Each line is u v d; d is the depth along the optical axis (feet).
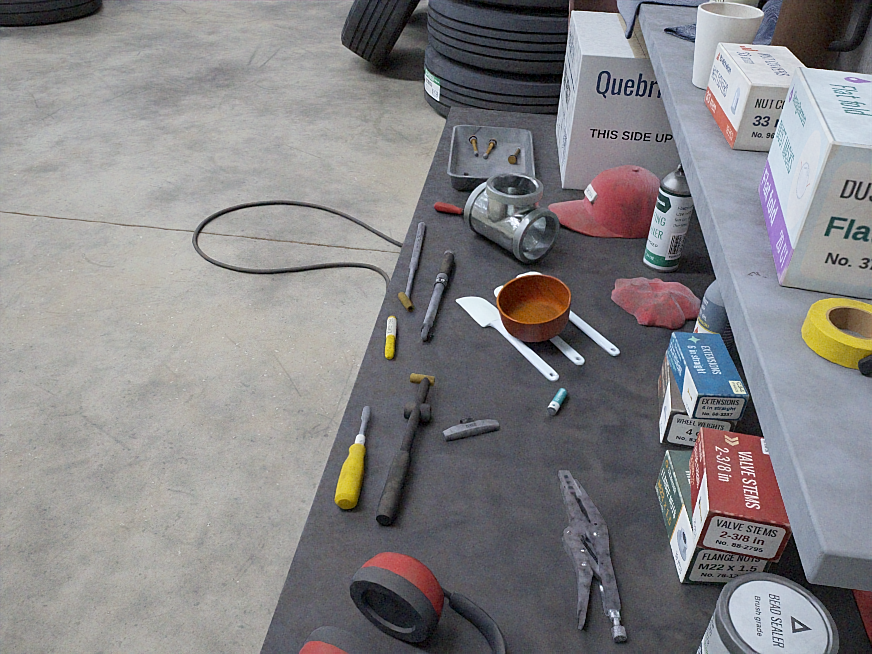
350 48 14.519
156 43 15.797
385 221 9.991
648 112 5.306
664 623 2.783
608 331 4.244
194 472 6.336
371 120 12.838
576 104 5.312
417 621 2.563
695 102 3.243
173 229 9.604
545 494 3.260
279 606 2.773
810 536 1.418
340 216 10.050
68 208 9.917
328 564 2.928
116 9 17.783
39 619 5.204
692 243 5.099
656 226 4.649
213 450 6.547
